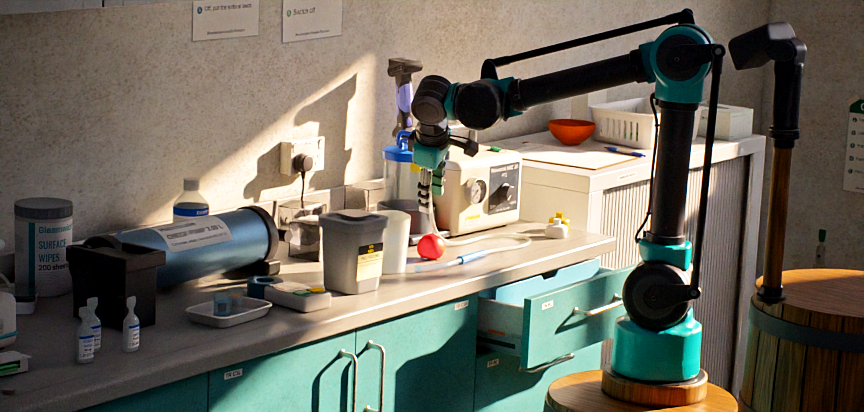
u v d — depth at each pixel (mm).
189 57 3901
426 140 3676
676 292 3500
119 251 3355
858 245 5939
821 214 6000
